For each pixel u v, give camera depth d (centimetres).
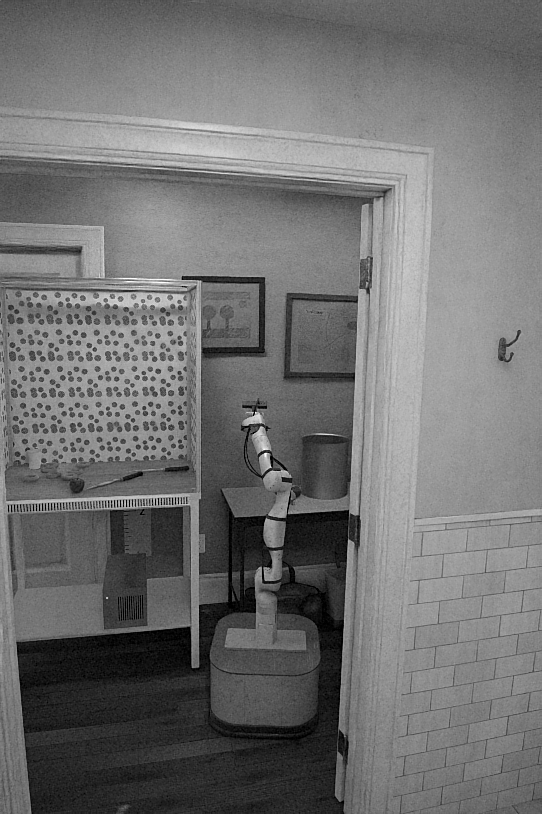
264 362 314.6
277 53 132.6
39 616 264.7
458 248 151.3
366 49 137.4
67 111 122.1
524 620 175.5
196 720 229.1
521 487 168.0
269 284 308.6
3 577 140.5
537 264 157.9
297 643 235.1
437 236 149.4
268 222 303.4
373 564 159.9
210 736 220.2
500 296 156.6
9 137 120.5
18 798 145.4
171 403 299.4
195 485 258.9
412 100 142.1
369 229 160.0
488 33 136.7
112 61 124.4
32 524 305.8
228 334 306.2
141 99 127.1
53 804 184.7
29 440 285.6
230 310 304.4
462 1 123.0
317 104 136.7
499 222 153.1
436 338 153.8
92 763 203.9
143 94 127.0
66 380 285.4
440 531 162.8
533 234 156.2
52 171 129.4
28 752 207.7
